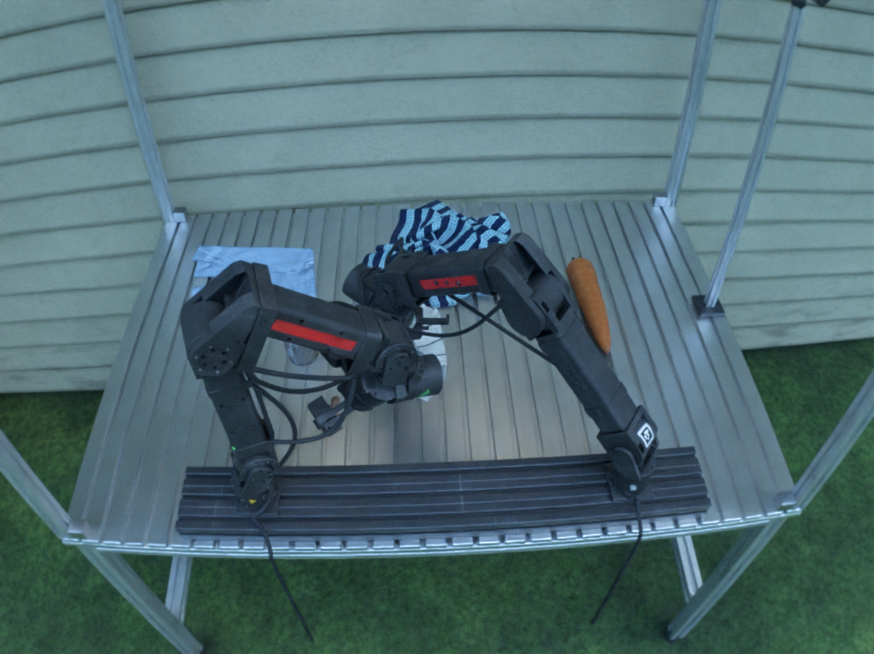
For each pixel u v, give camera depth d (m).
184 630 1.458
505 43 1.462
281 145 1.609
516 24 1.422
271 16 1.371
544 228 1.598
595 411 0.965
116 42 1.287
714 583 1.322
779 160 1.729
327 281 1.476
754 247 1.945
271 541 1.046
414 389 0.969
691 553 1.534
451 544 1.056
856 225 1.914
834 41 1.452
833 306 2.178
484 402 1.242
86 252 1.776
